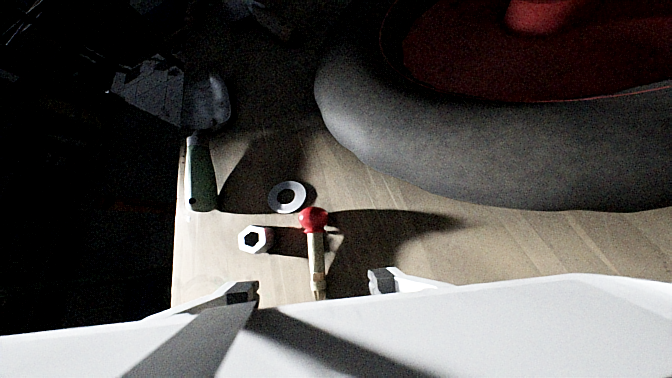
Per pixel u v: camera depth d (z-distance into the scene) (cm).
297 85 28.3
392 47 15.9
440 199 17.1
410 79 13.4
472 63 14.9
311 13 33.6
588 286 5.8
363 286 16.7
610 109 8.8
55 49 312.6
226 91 31.4
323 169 22.0
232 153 27.8
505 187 10.3
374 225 18.1
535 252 13.9
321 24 31.6
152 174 190.6
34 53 286.2
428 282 8.2
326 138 23.4
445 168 11.2
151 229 163.6
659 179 8.2
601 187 8.9
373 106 13.0
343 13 17.9
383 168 14.4
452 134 10.6
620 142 8.2
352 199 19.7
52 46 309.2
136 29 188.1
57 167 192.8
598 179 8.7
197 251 23.7
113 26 300.1
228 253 22.2
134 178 198.3
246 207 23.6
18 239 161.2
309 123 25.1
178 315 6.5
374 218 18.3
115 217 185.7
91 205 206.9
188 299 21.8
